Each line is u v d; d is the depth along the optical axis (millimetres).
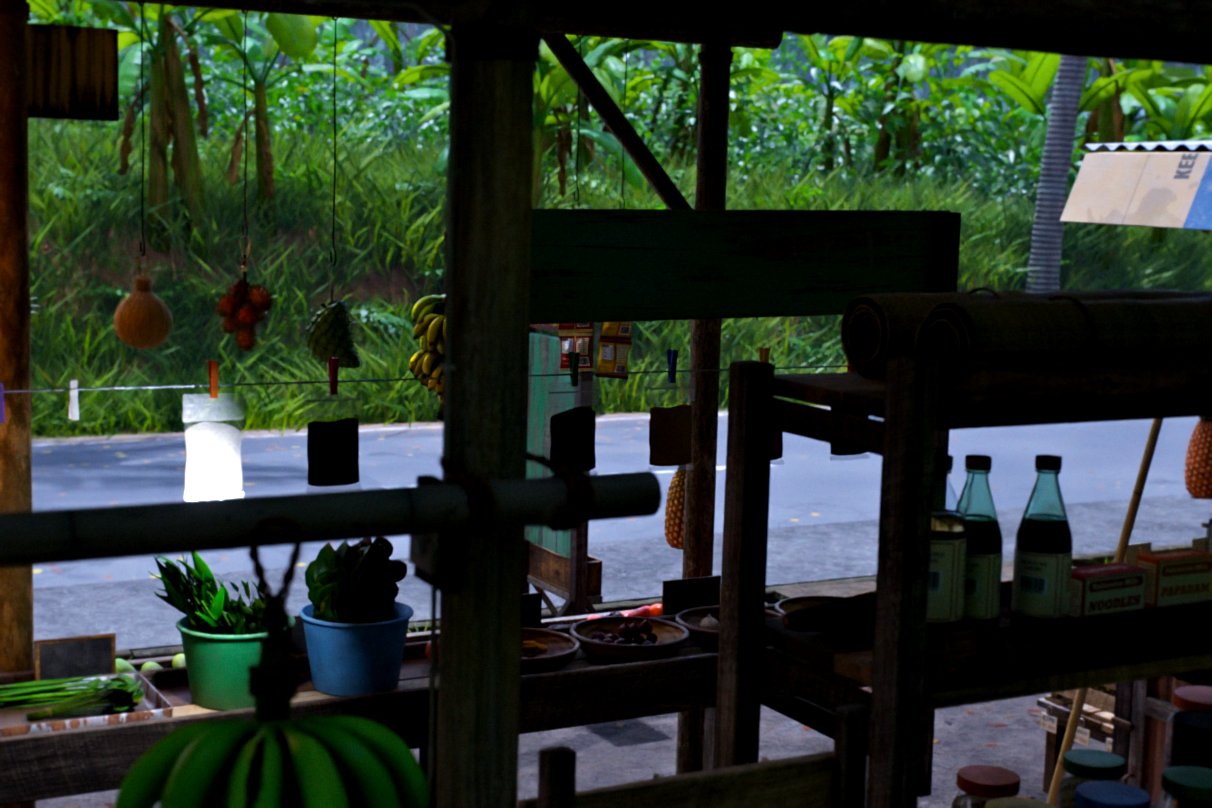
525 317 1664
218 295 14680
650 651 3658
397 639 3418
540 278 3390
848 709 2042
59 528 1417
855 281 3743
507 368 1652
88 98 3866
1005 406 2136
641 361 15714
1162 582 2396
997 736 6224
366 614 3414
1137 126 20219
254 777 1368
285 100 22823
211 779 1381
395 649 3420
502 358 1649
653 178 4554
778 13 1762
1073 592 2333
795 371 15454
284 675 1455
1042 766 5912
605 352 4499
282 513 1504
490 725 1689
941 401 2075
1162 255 20285
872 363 2423
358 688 3394
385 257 15779
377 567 3489
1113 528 9794
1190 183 4786
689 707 3672
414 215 15895
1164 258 20968
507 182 1630
